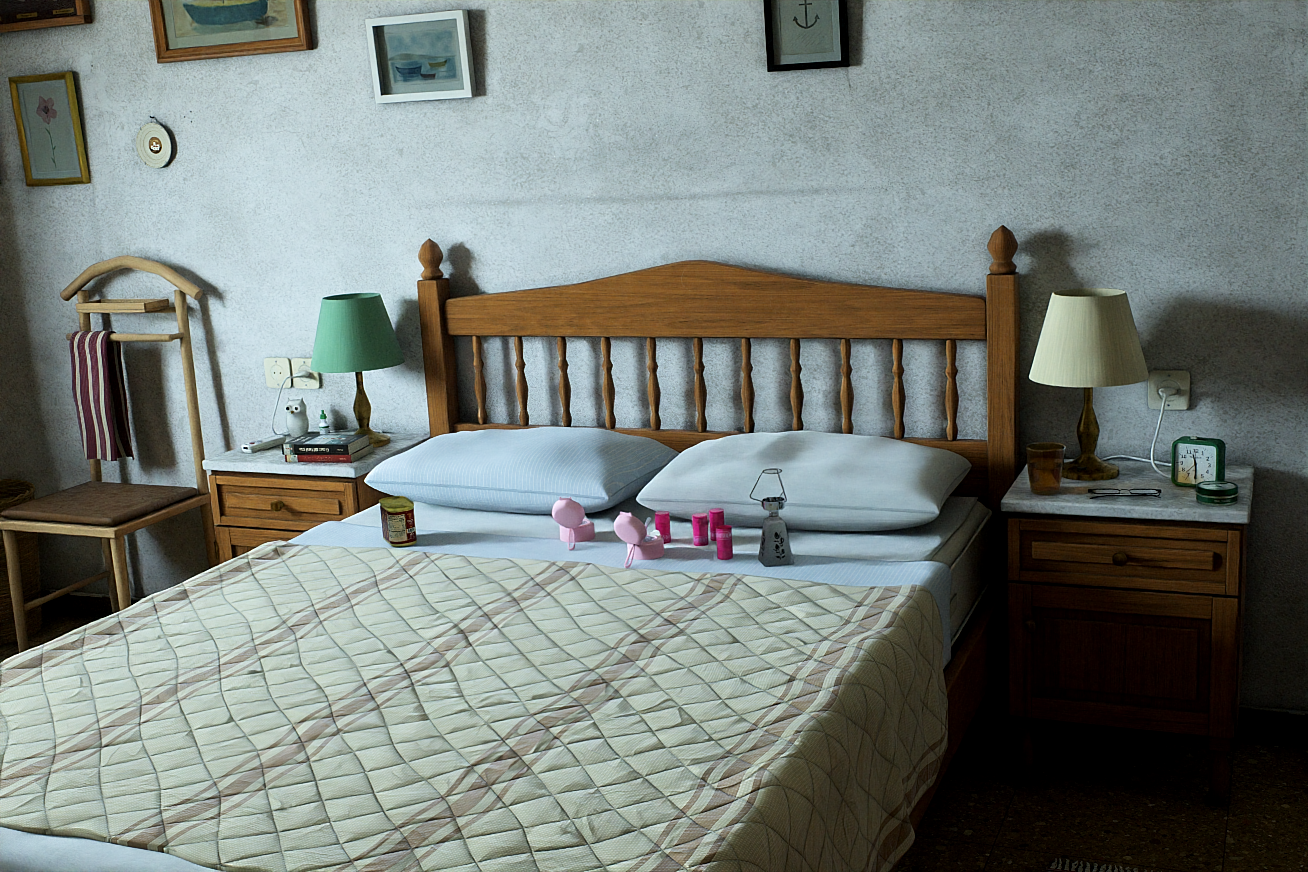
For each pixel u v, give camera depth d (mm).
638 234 3436
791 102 3225
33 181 4104
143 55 3882
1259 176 2888
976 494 3190
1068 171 3028
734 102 3276
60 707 2226
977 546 2997
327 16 3637
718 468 2987
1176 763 3031
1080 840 2741
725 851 1664
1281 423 2971
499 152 3531
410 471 3260
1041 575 2848
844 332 3224
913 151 3144
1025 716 2922
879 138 3167
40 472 4356
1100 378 2853
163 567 4244
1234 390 2993
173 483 4160
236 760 2001
